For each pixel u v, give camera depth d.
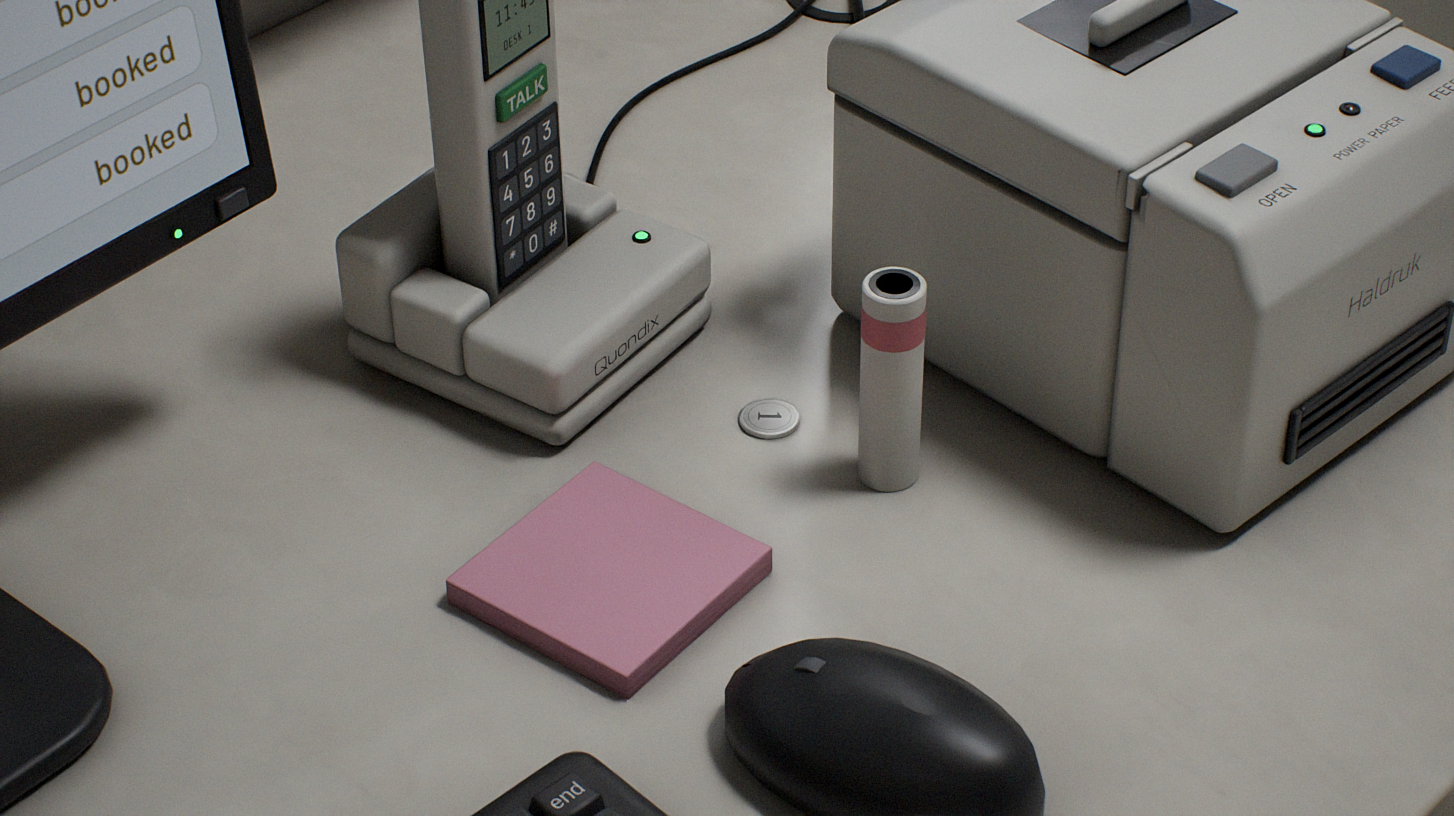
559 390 0.902
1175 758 0.801
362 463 0.918
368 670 0.837
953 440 0.924
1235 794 0.789
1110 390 0.886
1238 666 0.833
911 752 0.760
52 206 0.816
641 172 1.062
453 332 0.916
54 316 0.833
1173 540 0.880
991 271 0.900
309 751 0.809
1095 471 0.909
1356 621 0.848
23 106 0.795
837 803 0.769
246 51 0.857
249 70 0.860
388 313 0.934
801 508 0.896
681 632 0.836
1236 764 0.799
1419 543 0.877
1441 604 0.854
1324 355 0.860
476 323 0.915
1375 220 0.846
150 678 0.835
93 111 0.816
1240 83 0.866
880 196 0.927
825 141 1.078
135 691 0.831
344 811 0.789
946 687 0.779
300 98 1.110
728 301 0.991
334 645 0.846
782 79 1.117
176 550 0.884
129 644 0.848
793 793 0.779
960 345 0.930
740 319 0.982
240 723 0.819
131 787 0.798
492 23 0.874
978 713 0.770
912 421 0.886
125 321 0.986
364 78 1.122
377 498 0.903
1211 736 0.808
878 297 0.855
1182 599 0.857
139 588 0.869
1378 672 0.829
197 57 0.840
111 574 0.874
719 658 0.839
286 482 0.911
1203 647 0.840
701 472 0.912
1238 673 0.830
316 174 1.064
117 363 0.966
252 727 0.817
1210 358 0.838
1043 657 0.837
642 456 0.919
